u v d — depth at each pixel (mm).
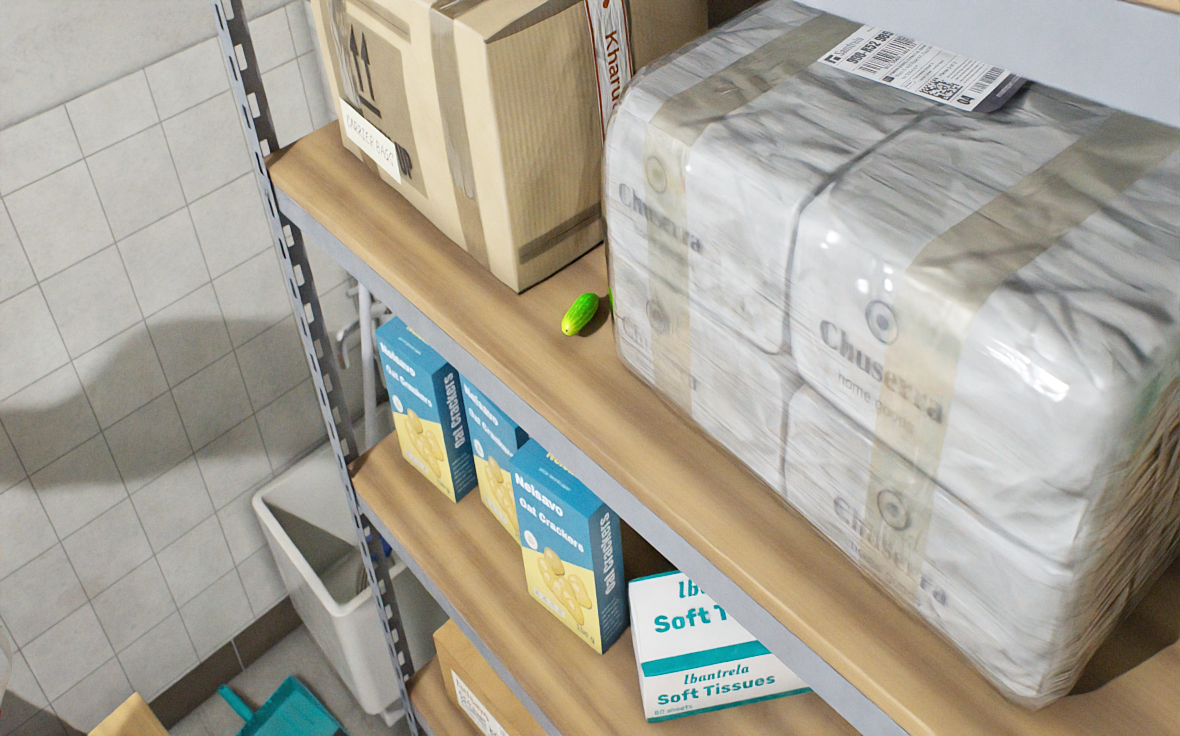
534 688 1144
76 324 1881
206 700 2406
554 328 890
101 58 1760
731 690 1081
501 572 1269
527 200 889
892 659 618
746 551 690
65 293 1847
